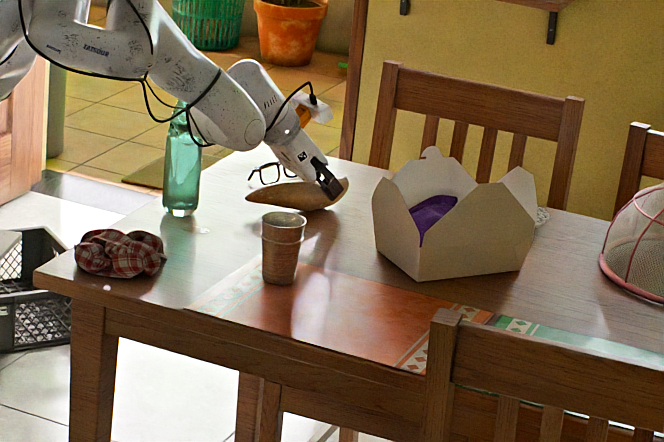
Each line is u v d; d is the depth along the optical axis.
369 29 4.325
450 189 2.739
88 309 2.525
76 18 2.381
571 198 4.239
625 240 2.644
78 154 5.284
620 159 4.152
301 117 2.744
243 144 2.585
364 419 2.927
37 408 3.657
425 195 2.719
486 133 3.165
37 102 4.895
